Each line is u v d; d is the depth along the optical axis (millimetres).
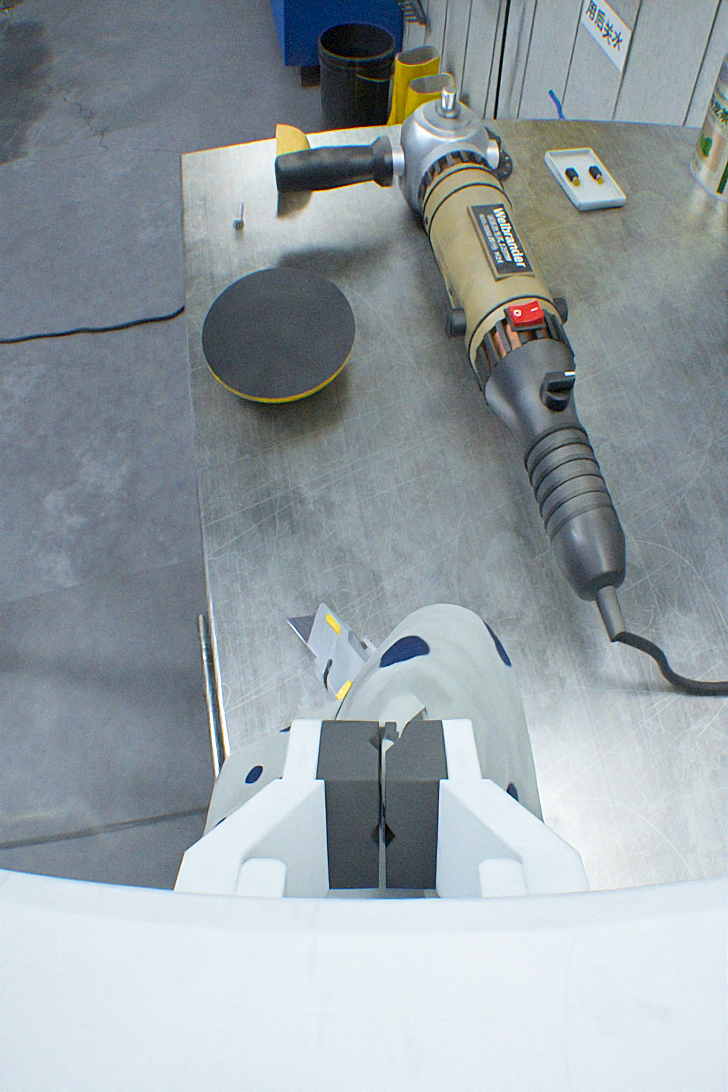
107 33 2522
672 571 518
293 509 518
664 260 667
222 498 519
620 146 750
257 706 457
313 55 2228
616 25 1028
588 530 445
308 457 538
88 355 1749
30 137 2182
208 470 528
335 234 644
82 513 1557
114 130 2188
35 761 1321
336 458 539
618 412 577
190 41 2473
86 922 68
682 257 673
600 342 609
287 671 468
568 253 656
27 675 1392
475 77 1696
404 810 108
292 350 545
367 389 568
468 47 1698
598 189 702
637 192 713
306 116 2239
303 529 512
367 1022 60
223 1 2644
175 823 1300
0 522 1534
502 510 529
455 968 65
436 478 537
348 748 113
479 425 560
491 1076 55
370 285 617
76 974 62
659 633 497
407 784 107
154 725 1374
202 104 2260
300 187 607
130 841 1278
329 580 497
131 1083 53
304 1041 58
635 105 1046
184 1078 54
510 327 489
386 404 563
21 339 1758
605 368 597
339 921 71
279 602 488
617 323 621
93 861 1255
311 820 104
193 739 1369
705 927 68
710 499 549
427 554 510
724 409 590
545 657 484
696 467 561
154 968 64
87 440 1639
